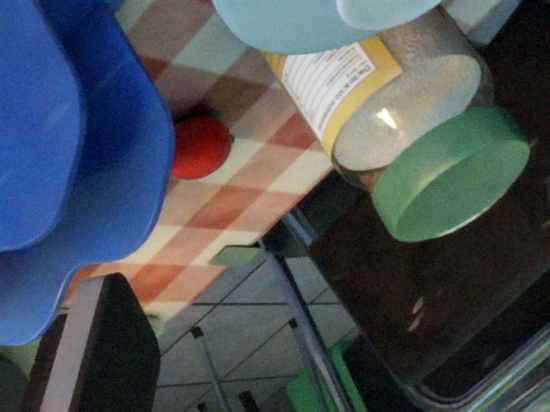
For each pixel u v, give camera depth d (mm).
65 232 414
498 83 862
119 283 186
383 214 413
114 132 404
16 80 374
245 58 499
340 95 412
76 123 353
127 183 397
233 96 521
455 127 388
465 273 917
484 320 912
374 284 988
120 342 180
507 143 390
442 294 936
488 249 896
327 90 417
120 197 398
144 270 633
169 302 683
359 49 408
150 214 388
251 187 604
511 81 852
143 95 397
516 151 400
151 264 630
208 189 586
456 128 388
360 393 1330
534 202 855
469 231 909
